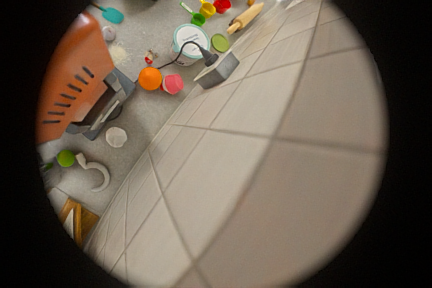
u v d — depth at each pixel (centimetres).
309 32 15.9
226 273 5.6
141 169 33.2
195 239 8.7
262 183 8.3
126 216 21.0
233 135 14.0
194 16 46.9
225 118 17.7
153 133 45.1
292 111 10.2
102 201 36.7
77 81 10.8
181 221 11.0
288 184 7.0
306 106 9.4
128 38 37.3
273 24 34.9
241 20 51.7
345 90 7.3
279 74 14.9
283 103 11.5
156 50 42.8
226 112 18.6
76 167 32.3
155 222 13.6
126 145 40.8
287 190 6.8
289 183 7.0
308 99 9.6
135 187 27.5
